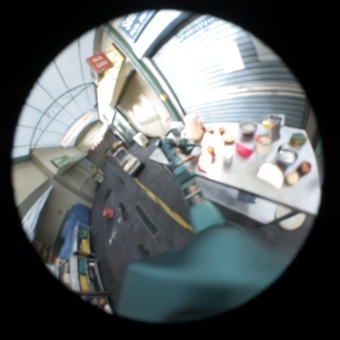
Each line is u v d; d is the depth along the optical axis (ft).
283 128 0.936
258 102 2.630
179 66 3.542
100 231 7.019
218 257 0.172
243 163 1.247
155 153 3.180
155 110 8.547
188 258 0.218
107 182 14.548
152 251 3.726
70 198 9.764
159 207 5.519
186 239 3.458
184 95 5.302
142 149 13.918
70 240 4.666
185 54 2.691
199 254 0.215
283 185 0.645
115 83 6.926
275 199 0.655
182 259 0.224
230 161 1.323
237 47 1.183
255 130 1.280
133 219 5.949
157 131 12.016
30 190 2.929
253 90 2.369
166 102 6.014
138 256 3.786
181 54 2.793
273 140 1.029
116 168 16.114
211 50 1.936
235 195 2.453
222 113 4.736
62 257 2.577
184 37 1.782
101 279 2.993
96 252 5.253
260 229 1.988
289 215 0.617
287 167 0.685
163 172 7.517
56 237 7.024
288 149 0.689
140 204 6.591
